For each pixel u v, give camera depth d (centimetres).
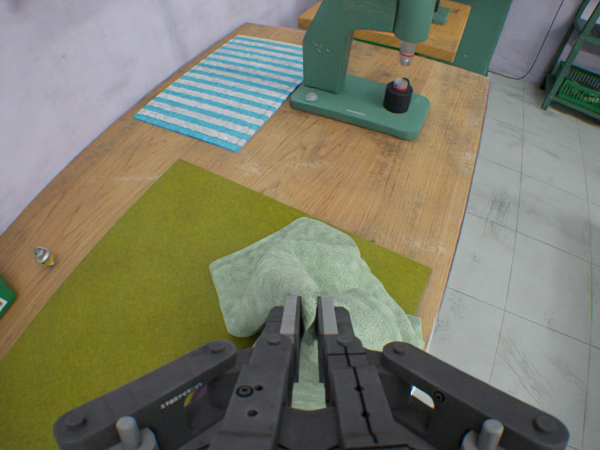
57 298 33.8
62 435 5.9
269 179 43.7
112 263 36.4
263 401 7.2
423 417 9.4
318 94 51.8
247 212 40.2
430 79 57.7
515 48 191.3
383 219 39.6
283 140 48.1
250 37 68.2
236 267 34.8
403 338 28.2
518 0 167.1
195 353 9.9
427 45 66.8
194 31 62.3
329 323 12.2
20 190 41.6
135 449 6.7
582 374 95.3
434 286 34.4
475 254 125.9
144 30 51.3
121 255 37.1
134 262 36.5
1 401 26.6
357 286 30.7
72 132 46.9
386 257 36.2
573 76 182.5
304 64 49.8
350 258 30.8
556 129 172.5
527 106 185.0
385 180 43.2
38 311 33.1
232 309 31.8
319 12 41.6
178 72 61.4
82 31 40.9
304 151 46.7
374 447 5.5
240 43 66.6
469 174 43.7
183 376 8.7
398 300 33.3
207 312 33.0
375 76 58.1
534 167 153.7
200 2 59.9
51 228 40.1
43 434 25.1
